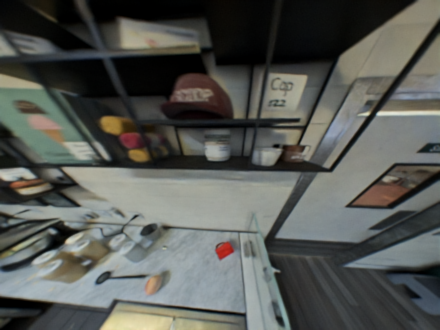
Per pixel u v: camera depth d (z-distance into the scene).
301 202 0.717
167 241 0.793
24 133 0.279
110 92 0.333
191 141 0.440
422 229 0.692
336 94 0.320
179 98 0.206
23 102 0.244
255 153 0.303
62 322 0.852
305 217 0.817
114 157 0.374
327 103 0.334
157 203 0.722
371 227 0.838
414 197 0.626
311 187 0.632
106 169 0.565
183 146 0.456
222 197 0.642
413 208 0.681
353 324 0.841
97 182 0.633
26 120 0.264
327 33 0.207
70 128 0.284
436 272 1.031
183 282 0.573
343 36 0.213
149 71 0.222
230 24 0.189
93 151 0.284
